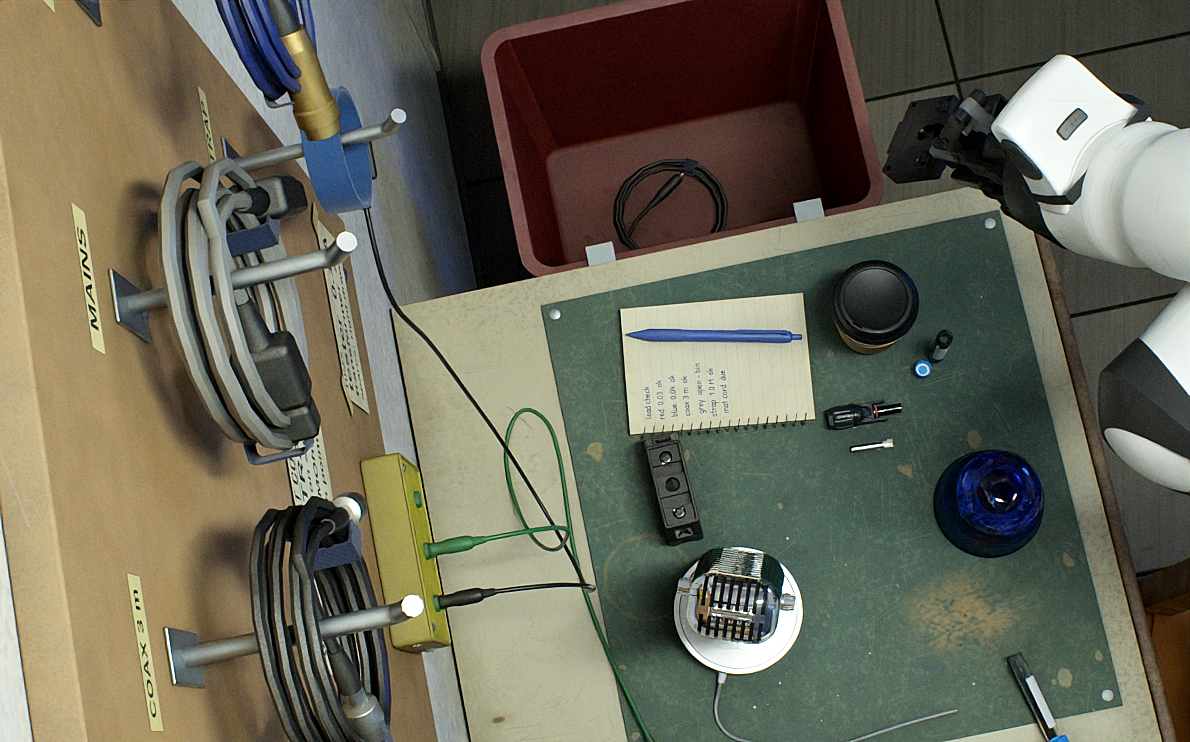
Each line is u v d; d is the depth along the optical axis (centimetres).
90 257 72.6
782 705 153.2
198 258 73.9
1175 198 106.7
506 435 159.2
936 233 159.2
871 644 153.5
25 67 69.5
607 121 195.9
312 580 72.2
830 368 157.9
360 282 150.8
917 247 159.1
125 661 66.6
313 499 75.5
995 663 152.3
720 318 158.6
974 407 156.3
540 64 179.0
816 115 191.1
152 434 76.1
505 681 155.7
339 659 73.6
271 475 96.0
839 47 169.5
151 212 83.3
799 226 160.6
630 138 200.4
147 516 73.0
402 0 229.6
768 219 197.6
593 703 154.8
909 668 152.9
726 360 157.9
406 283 178.6
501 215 256.9
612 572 156.4
